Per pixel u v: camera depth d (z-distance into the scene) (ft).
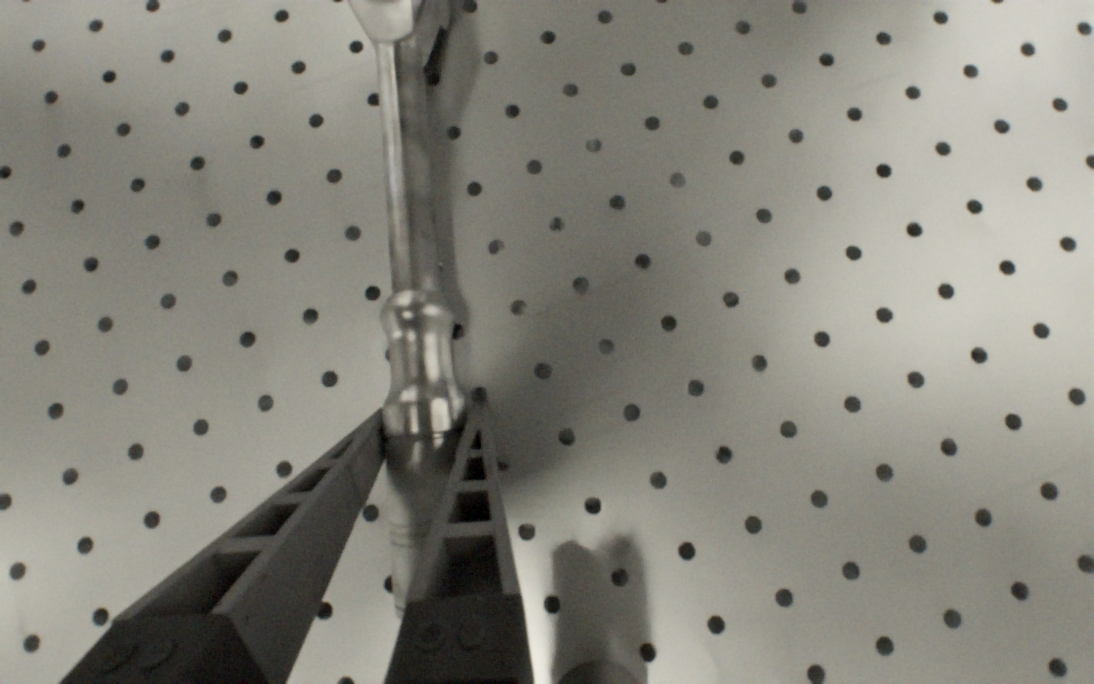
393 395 0.419
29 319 0.517
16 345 0.513
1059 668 0.451
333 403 0.496
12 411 0.503
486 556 0.279
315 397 0.497
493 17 0.556
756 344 0.494
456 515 0.307
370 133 0.539
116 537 0.482
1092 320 0.490
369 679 0.457
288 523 0.293
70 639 0.469
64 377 0.507
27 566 0.480
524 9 0.557
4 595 0.476
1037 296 0.495
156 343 0.510
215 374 0.503
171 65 0.557
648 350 0.496
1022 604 0.453
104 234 0.529
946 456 0.474
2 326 0.516
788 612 0.457
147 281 0.520
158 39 0.562
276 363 0.504
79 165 0.542
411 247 0.444
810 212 0.513
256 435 0.493
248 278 0.518
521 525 0.508
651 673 0.452
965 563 0.460
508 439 0.487
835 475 0.474
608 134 0.532
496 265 0.513
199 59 0.557
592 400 0.490
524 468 0.482
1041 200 0.509
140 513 0.485
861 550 0.463
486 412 0.437
